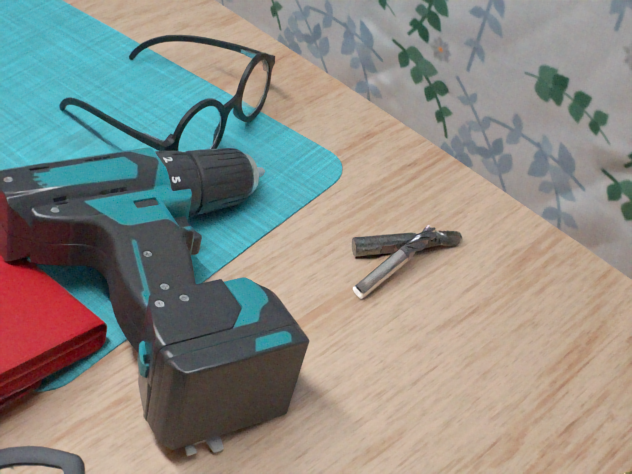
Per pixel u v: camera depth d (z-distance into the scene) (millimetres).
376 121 724
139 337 505
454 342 566
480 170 680
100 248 545
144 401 494
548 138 614
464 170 686
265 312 494
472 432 519
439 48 654
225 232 624
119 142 688
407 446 510
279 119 719
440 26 643
